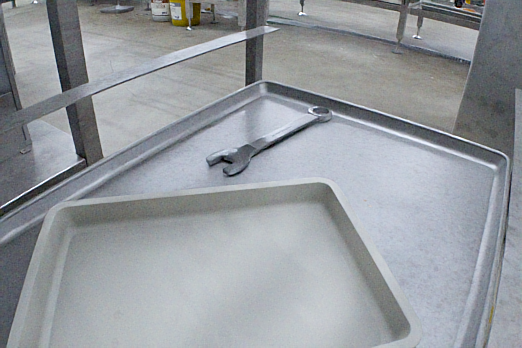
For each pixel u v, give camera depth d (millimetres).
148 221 391
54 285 311
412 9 2211
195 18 2819
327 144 555
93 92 387
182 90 1686
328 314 306
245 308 309
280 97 694
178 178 471
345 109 637
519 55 701
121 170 479
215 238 378
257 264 351
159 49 2262
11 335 238
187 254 358
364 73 1988
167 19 2986
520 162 296
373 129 603
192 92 1668
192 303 311
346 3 4217
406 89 1824
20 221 376
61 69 596
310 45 2419
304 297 320
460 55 2549
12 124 324
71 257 344
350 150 543
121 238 371
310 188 420
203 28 2760
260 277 338
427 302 321
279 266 350
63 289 311
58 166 664
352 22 3205
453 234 398
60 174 649
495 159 521
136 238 372
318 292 325
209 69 1938
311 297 321
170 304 308
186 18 2780
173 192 393
